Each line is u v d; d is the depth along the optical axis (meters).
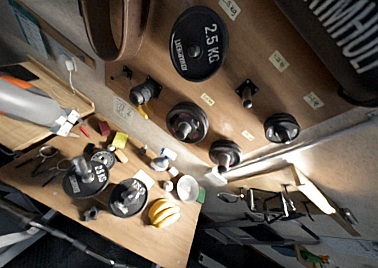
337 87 0.309
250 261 1.759
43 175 0.513
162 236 0.636
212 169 0.770
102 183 0.520
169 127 0.552
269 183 0.654
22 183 0.472
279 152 0.510
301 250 1.006
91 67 0.586
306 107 0.364
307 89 0.335
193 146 0.690
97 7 0.344
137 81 0.538
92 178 0.499
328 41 0.213
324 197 0.539
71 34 0.525
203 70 0.335
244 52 0.335
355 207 0.562
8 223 0.731
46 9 0.491
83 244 0.613
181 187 0.833
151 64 0.461
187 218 0.753
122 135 0.761
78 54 0.563
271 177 0.618
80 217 0.512
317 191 0.526
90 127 0.710
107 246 1.072
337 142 0.409
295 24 0.229
